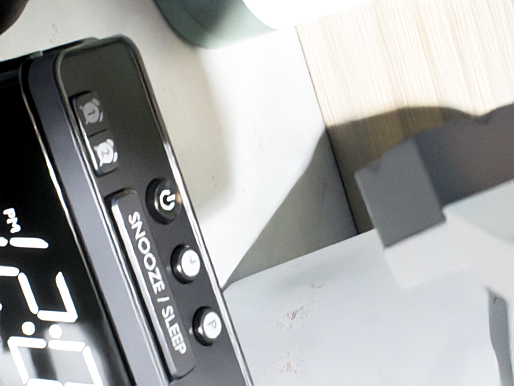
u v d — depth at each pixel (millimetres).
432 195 100
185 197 272
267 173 439
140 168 261
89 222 244
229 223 405
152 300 253
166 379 249
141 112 264
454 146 102
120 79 260
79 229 247
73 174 241
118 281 245
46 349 258
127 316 247
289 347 335
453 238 99
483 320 288
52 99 238
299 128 473
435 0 453
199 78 407
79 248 245
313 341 329
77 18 347
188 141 391
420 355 299
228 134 418
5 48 314
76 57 249
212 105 411
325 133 496
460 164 101
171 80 389
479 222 94
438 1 452
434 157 101
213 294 276
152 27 385
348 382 314
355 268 337
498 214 95
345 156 495
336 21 478
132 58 265
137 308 246
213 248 392
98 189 241
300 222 456
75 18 346
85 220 244
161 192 263
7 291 258
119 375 252
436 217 101
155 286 254
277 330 343
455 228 98
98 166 247
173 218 266
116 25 366
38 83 238
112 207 248
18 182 247
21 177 246
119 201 249
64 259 248
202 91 407
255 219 423
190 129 394
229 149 416
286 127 462
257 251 420
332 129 494
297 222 454
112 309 249
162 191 263
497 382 280
